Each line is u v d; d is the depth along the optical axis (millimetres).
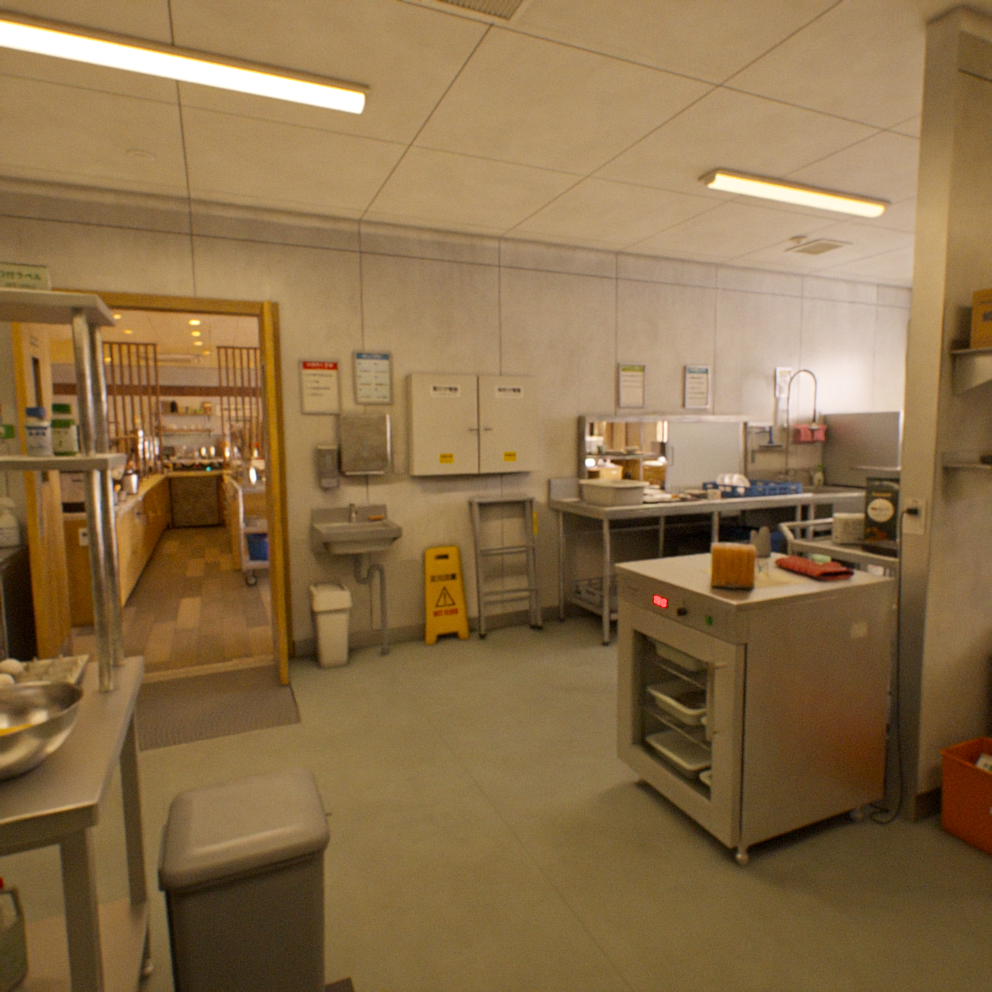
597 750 2709
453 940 1704
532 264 4292
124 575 4848
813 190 3361
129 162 2968
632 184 3299
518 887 1899
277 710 3136
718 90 2394
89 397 1300
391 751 2719
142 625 4565
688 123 2649
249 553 5916
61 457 1287
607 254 4517
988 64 2002
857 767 2113
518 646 4032
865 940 1689
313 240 3722
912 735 2174
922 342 2078
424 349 4044
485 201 3519
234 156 2916
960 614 2192
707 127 2686
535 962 1630
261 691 3370
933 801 2222
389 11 1925
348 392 3878
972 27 1957
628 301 4621
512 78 2297
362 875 1958
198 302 3500
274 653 3769
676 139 2793
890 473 4989
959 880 1909
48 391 3248
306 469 3818
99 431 1471
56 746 1046
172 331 7799
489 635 4256
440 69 2235
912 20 1994
